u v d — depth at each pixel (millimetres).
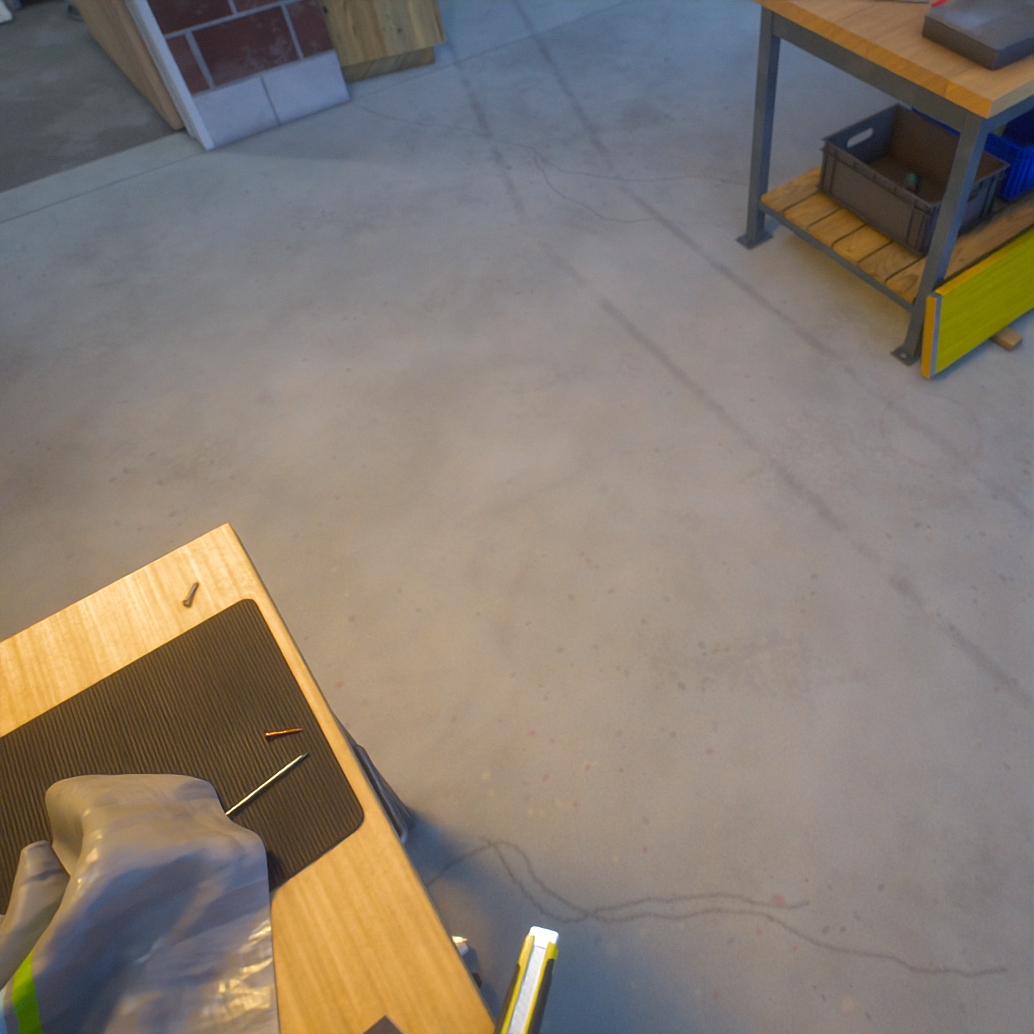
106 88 3322
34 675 855
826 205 2464
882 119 2483
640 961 1418
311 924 709
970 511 1982
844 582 1867
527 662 1760
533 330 2406
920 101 1888
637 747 1643
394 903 717
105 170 2958
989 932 1437
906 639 1778
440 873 1509
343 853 743
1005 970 1402
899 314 2421
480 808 1577
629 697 1708
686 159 2949
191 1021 663
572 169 2922
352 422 2195
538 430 2166
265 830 754
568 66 3386
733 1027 1359
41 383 2304
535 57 3437
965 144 1841
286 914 714
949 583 1861
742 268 2566
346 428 2182
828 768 1612
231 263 2621
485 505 2018
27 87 3335
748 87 3255
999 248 2349
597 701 1704
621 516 1990
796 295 2482
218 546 949
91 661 864
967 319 2191
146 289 2548
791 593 1852
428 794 1595
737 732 1658
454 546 1946
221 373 2317
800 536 1946
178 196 2853
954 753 1626
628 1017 1369
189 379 2305
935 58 1793
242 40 2894
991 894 1473
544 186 2860
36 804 773
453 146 3027
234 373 2316
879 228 2357
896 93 1930
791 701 1696
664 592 1859
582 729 1668
